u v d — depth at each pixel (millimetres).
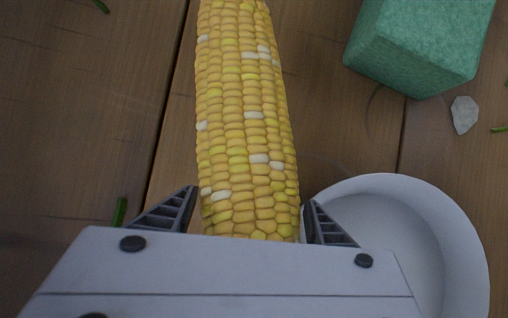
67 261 95
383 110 321
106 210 243
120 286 93
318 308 104
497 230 358
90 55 245
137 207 250
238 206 176
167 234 115
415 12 249
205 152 187
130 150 250
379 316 108
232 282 104
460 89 353
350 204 301
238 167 180
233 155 182
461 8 263
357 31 287
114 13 252
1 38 229
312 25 303
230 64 196
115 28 251
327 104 303
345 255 129
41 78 235
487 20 272
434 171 336
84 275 93
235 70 195
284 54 293
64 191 235
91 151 242
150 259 104
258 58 203
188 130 264
